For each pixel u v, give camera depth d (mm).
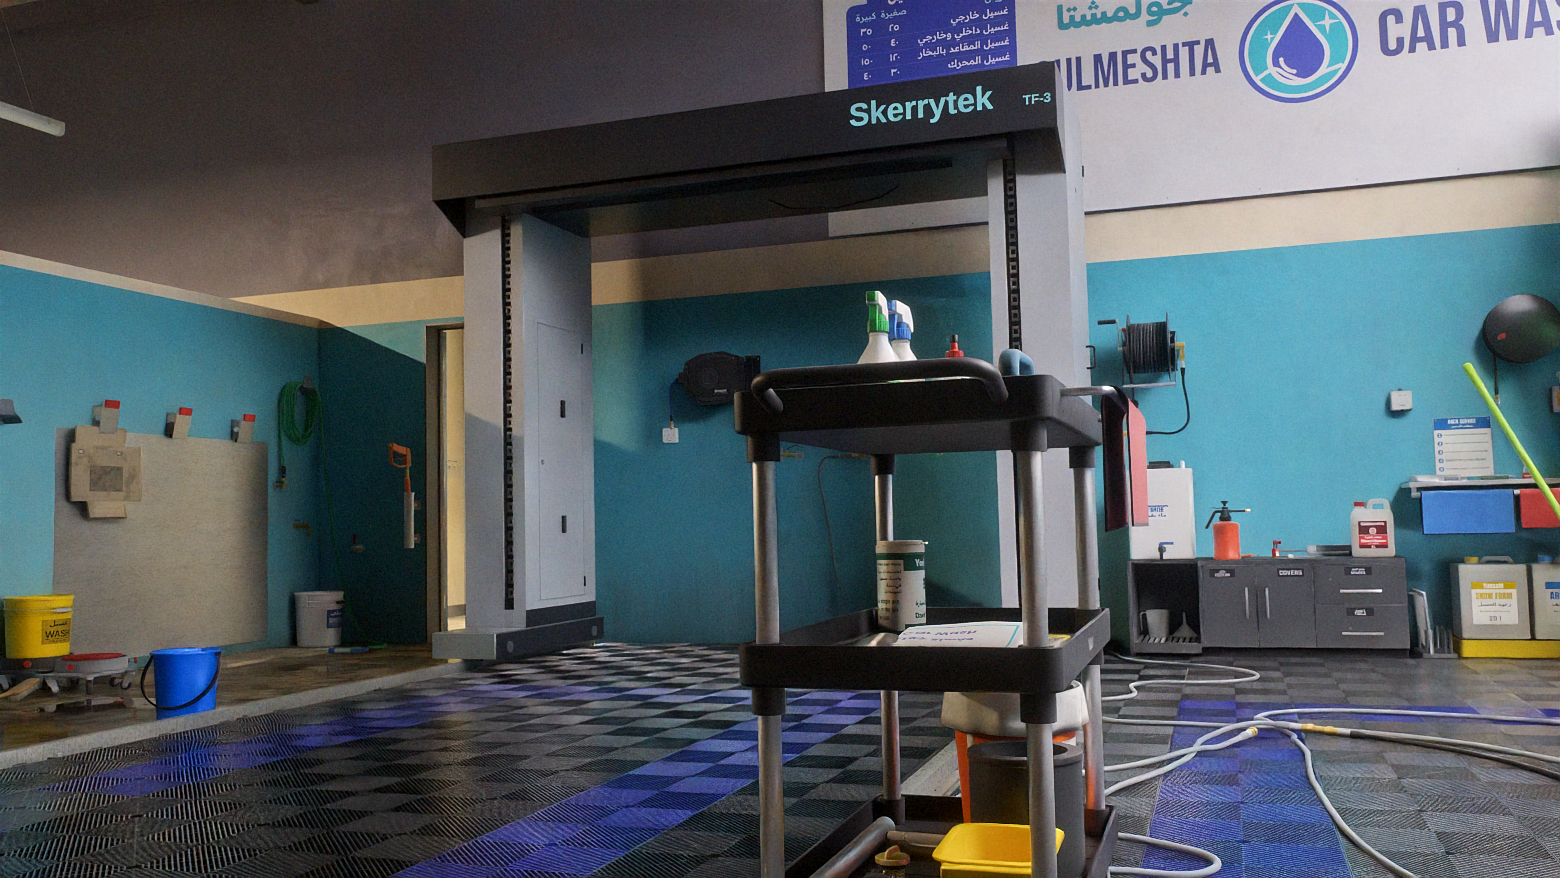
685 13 8041
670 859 2770
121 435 7124
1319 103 6743
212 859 2848
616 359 8062
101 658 6090
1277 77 6820
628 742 4260
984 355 7296
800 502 7608
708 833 2985
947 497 7319
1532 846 2709
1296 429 6731
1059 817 1896
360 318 8717
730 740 4255
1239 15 6902
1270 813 3058
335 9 8934
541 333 7102
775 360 7711
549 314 7196
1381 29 6665
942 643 2036
